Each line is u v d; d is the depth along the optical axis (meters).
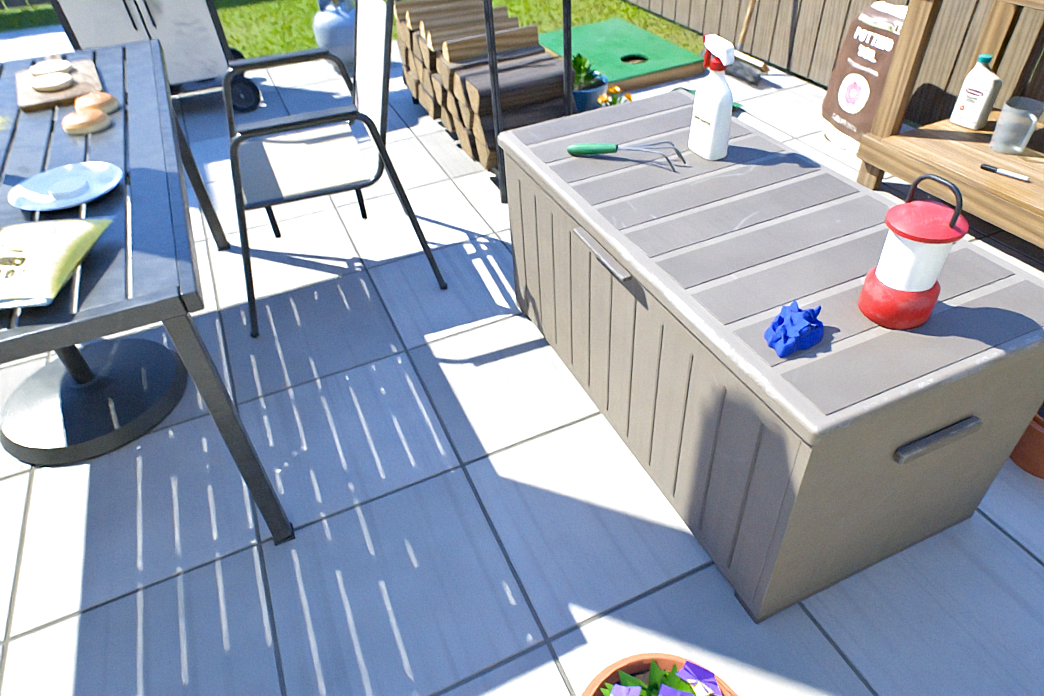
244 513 1.655
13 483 1.771
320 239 2.606
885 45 2.702
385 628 1.415
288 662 1.374
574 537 1.552
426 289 2.320
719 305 1.222
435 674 1.338
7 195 1.402
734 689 1.289
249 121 3.526
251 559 1.557
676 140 1.744
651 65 3.618
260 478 1.445
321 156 2.187
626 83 3.529
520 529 1.575
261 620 1.445
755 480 1.208
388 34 1.815
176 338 1.183
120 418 1.849
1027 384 1.224
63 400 1.888
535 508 1.617
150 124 1.655
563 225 1.653
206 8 3.314
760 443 1.157
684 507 1.515
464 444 1.781
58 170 1.441
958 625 1.361
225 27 4.837
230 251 2.574
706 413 1.293
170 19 3.282
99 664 1.398
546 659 1.348
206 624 1.446
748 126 1.785
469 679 1.330
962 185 2.271
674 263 1.329
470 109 2.648
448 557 1.531
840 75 2.937
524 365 2.001
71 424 1.833
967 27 2.700
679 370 1.339
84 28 3.174
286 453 1.793
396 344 2.107
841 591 1.423
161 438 1.860
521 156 1.744
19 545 1.629
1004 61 2.610
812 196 1.492
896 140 2.473
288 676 1.353
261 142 2.292
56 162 1.513
